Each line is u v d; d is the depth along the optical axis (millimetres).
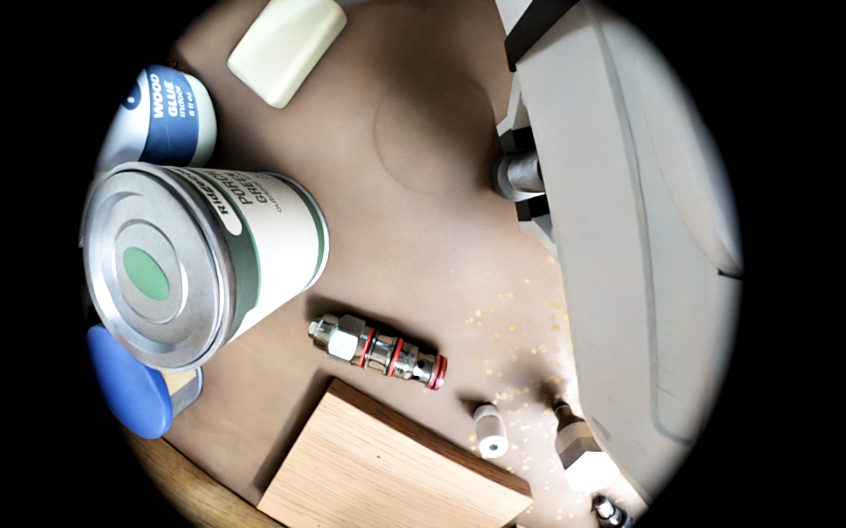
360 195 185
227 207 108
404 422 220
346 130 176
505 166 154
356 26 160
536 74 76
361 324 191
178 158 159
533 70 76
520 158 135
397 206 185
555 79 69
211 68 173
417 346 196
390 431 207
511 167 147
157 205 97
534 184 117
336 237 194
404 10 155
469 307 197
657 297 60
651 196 55
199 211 93
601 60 53
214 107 179
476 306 196
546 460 224
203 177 110
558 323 193
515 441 221
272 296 138
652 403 67
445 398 217
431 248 189
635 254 61
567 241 87
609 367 81
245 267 110
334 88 170
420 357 188
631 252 62
